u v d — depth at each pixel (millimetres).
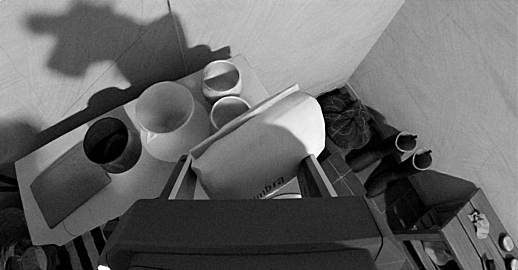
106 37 441
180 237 79
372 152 1344
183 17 506
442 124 1055
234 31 634
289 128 141
